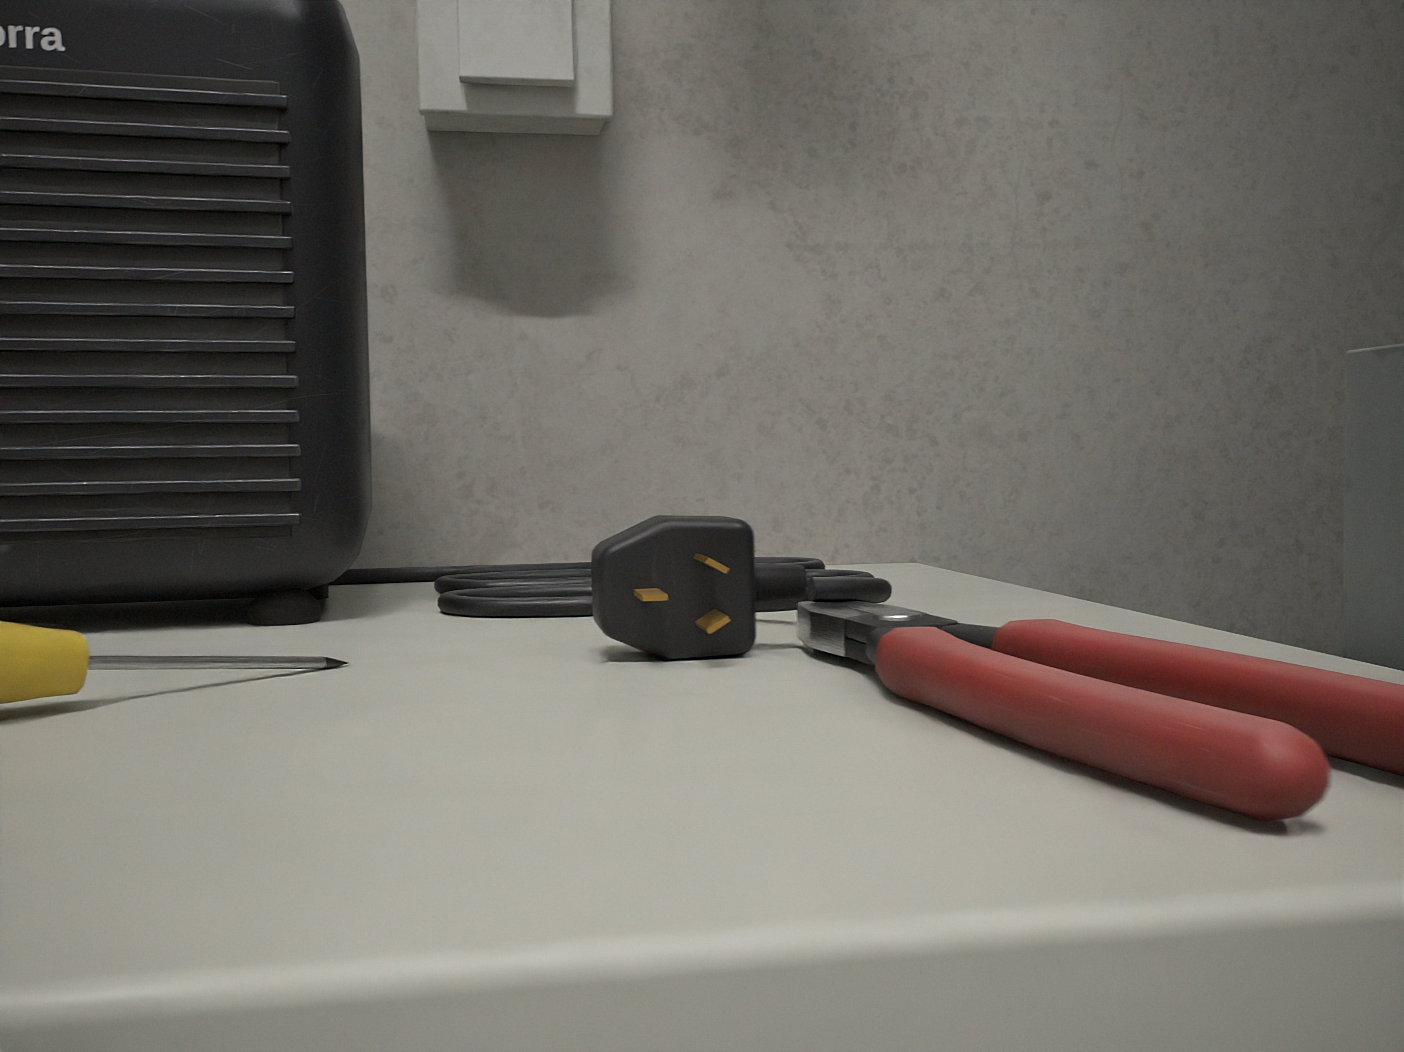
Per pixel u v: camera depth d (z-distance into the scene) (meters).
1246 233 0.695
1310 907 0.159
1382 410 0.345
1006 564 0.680
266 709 0.289
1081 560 0.687
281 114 0.423
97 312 0.408
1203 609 0.700
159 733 0.264
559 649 0.374
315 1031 0.139
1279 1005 0.159
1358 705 0.215
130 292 0.412
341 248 0.437
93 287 0.410
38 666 0.280
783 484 0.658
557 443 0.638
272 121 0.420
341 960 0.142
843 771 0.224
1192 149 0.688
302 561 0.435
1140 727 0.202
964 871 0.169
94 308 0.408
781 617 0.443
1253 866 0.170
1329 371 0.707
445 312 0.627
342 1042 0.140
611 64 0.594
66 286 0.408
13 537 0.407
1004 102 0.669
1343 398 0.709
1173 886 0.162
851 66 0.655
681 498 0.650
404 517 0.627
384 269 0.621
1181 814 0.194
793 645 0.376
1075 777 0.217
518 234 0.631
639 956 0.146
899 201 0.662
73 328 0.409
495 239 0.629
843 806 0.201
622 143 0.637
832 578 0.367
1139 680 0.263
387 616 0.462
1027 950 0.153
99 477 0.412
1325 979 0.159
